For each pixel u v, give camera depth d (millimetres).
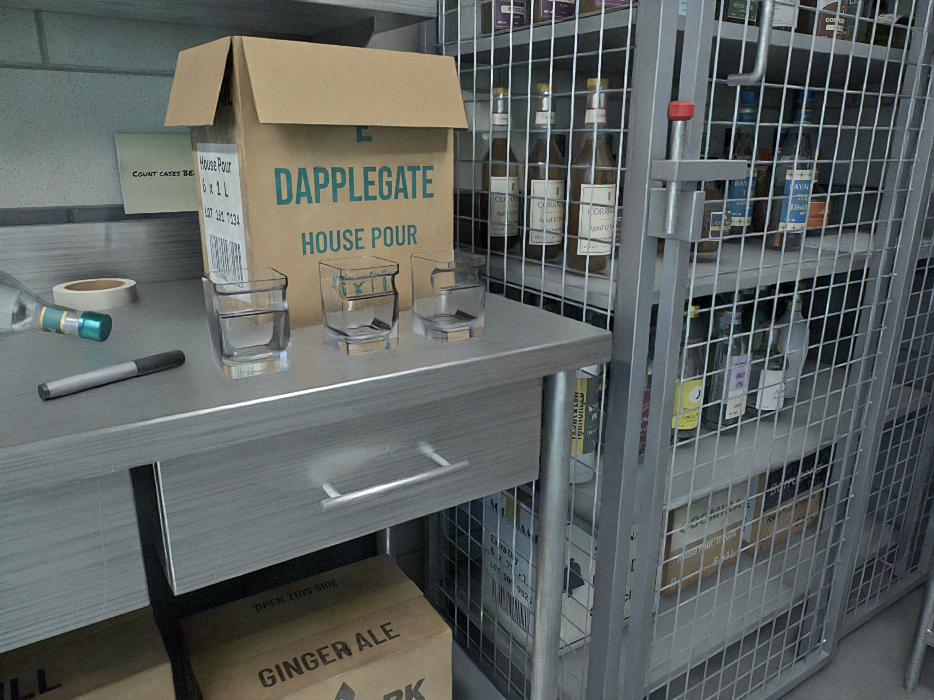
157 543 694
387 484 696
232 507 653
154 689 825
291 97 747
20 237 989
